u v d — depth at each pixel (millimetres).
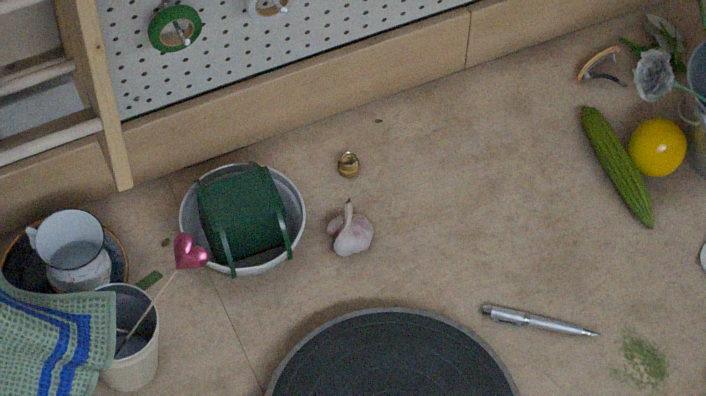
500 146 1817
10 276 1680
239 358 1649
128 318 1629
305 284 1704
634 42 1915
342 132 1826
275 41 1643
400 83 1844
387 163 1801
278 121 1796
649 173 1760
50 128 1398
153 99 1632
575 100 1859
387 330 1624
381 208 1764
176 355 1650
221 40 1599
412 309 1640
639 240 1741
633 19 1938
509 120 1839
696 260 1725
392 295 1696
